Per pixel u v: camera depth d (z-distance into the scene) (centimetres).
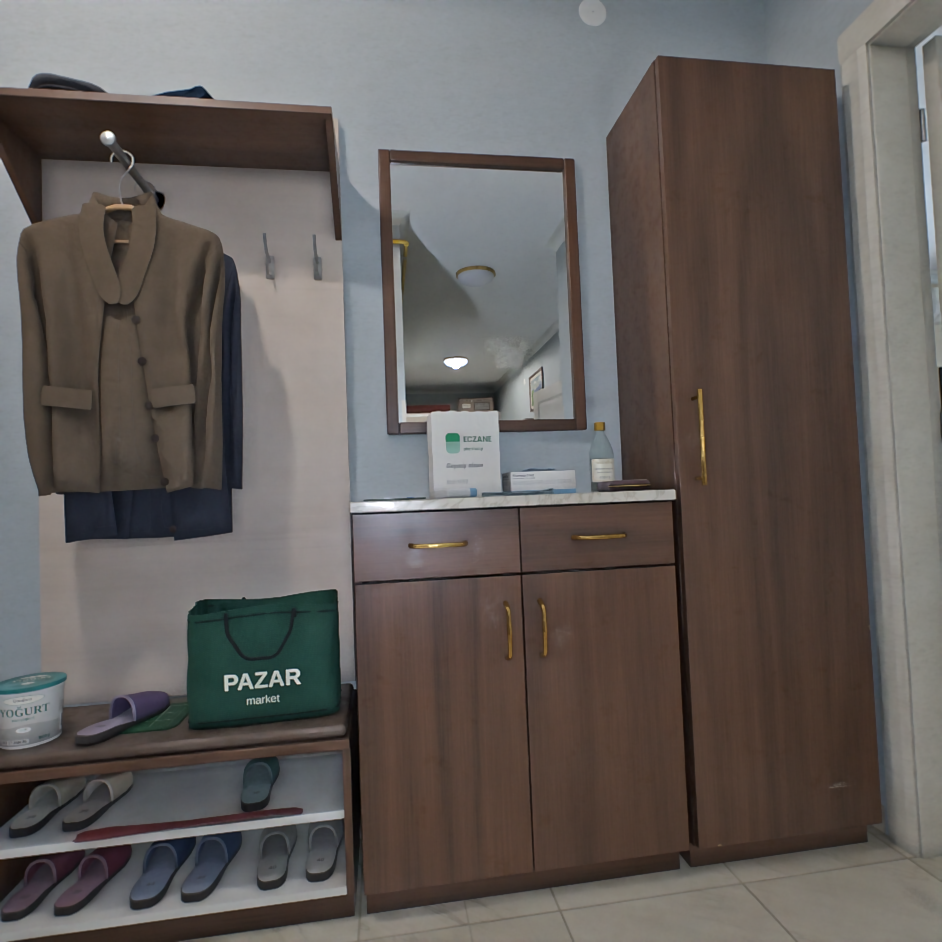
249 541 161.9
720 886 140.6
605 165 185.3
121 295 137.2
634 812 141.0
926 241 157.0
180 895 131.5
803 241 154.3
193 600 159.1
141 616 157.0
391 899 136.6
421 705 134.6
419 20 178.2
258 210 165.9
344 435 166.9
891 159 154.7
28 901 128.6
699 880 142.9
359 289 172.1
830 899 134.6
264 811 133.3
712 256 150.2
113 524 148.1
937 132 154.5
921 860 147.1
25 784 141.9
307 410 165.6
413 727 134.1
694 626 145.3
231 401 152.7
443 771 134.7
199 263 141.2
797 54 181.5
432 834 133.7
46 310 135.2
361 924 132.6
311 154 160.5
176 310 140.6
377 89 175.4
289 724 134.1
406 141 176.0
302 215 167.7
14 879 136.6
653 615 143.8
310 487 164.9
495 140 180.2
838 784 149.4
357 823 150.3
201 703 133.1
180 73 167.0
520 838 136.7
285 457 164.2
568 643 140.3
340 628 164.5
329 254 168.4
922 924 126.0
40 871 140.5
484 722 136.6
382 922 132.9
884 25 149.7
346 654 164.5
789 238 153.7
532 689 138.6
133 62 165.3
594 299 182.9
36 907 129.1
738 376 149.9
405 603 135.0
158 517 154.1
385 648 133.9
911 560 150.6
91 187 159.5
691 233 149.5
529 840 137.0
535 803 137.6
